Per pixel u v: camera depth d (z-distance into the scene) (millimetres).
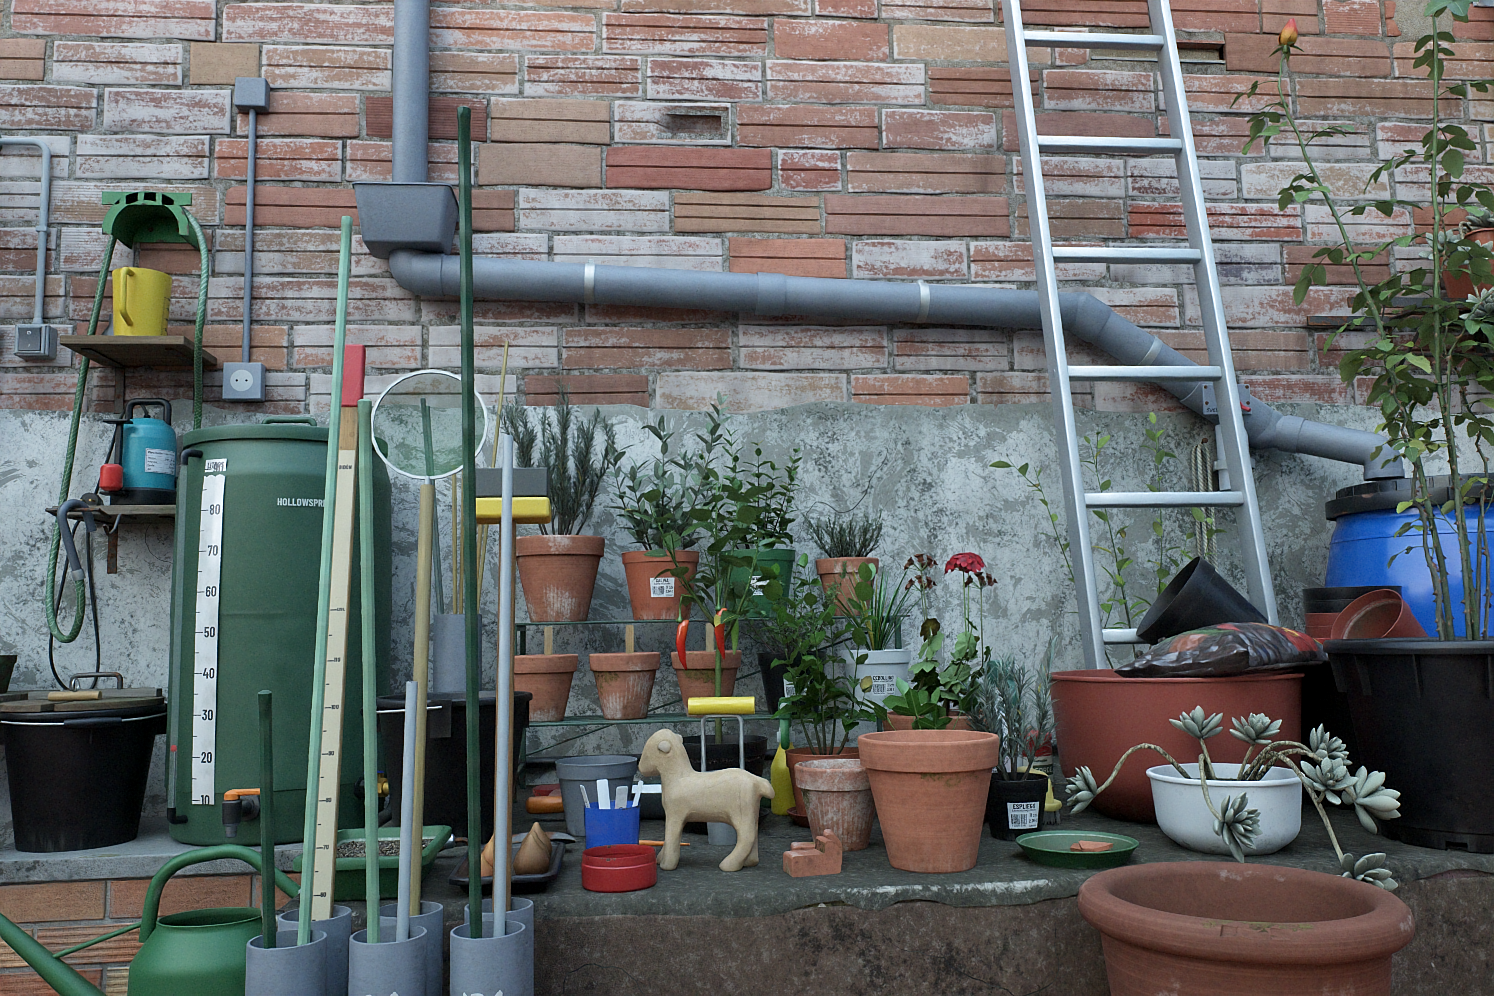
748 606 2314
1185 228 2883
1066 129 2882
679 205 2758
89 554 2507
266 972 1169
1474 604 1732
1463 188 1834
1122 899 1433
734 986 1445
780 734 2089
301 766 2112
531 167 2728
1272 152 2934
